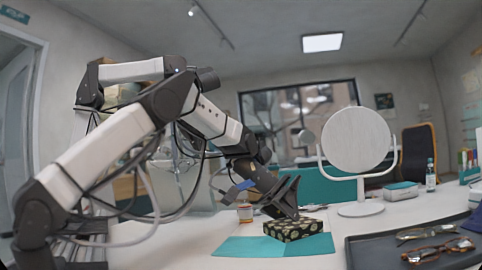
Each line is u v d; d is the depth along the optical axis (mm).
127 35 2663
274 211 600
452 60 3056
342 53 3898
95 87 548
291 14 2617
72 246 364
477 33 2071
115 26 2388
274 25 2884
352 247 372
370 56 4024
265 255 414
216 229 625
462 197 455
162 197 838
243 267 369
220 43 3068
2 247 1264
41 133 1531
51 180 215
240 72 4647
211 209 812
